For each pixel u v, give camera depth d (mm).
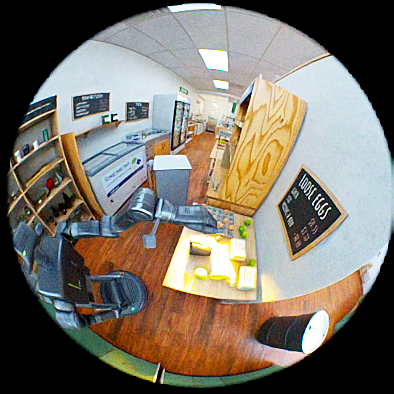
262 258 659
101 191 1202
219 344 509
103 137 1470
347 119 124
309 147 423
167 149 3120
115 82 1009
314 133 368
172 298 938
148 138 2120
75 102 574
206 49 948
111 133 1619
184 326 686
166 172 1311
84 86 537
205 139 6286
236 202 977
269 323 610
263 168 734
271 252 590
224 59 1251
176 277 549
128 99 1566
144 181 2386
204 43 754
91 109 922
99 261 992
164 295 947
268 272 528
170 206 291
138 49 716
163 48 873
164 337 528
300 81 351
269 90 404
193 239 767
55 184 714
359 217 116
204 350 439
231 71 1830
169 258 1324
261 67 1157
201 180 2809
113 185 1422
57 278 109
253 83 434
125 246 1287
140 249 1320
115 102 1315
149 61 1268
